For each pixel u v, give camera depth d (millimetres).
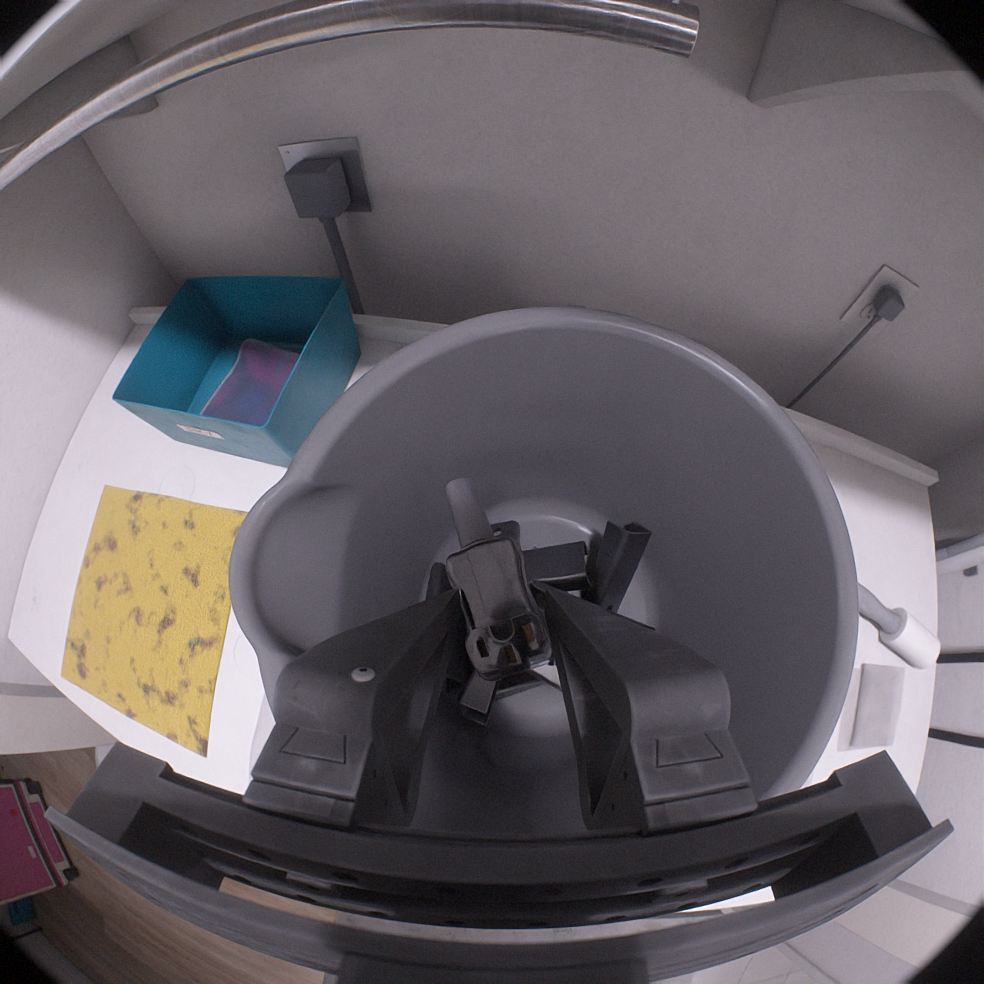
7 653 390
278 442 393
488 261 538
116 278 520
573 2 69
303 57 271
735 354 563
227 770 359
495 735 347
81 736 510
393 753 91
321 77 298
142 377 423
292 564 229
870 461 475
